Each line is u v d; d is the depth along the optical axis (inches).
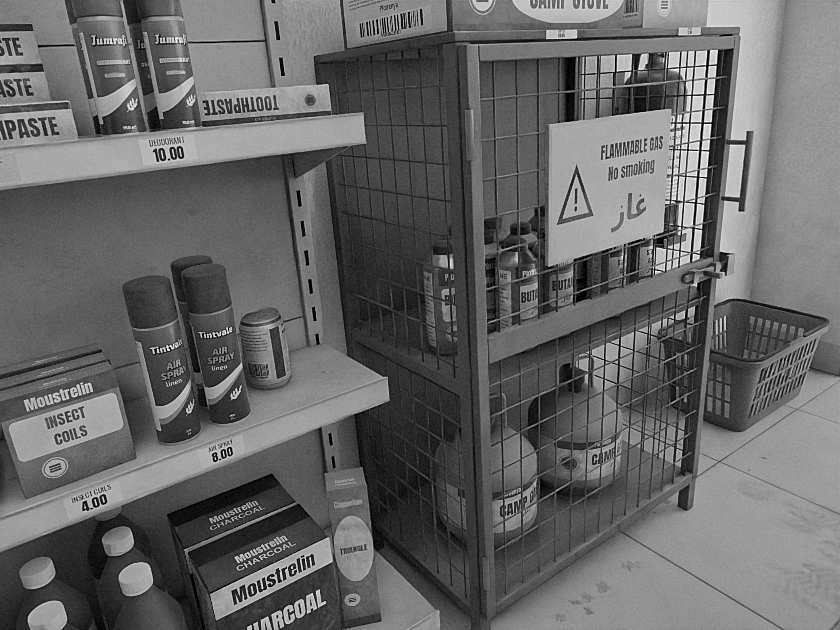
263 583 32.99
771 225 79.83
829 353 78.05
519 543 48.57
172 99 28.26
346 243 44.84
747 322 78.35
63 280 34.05
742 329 78.98
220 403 33.37
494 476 45.11
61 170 25.48
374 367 46.14
